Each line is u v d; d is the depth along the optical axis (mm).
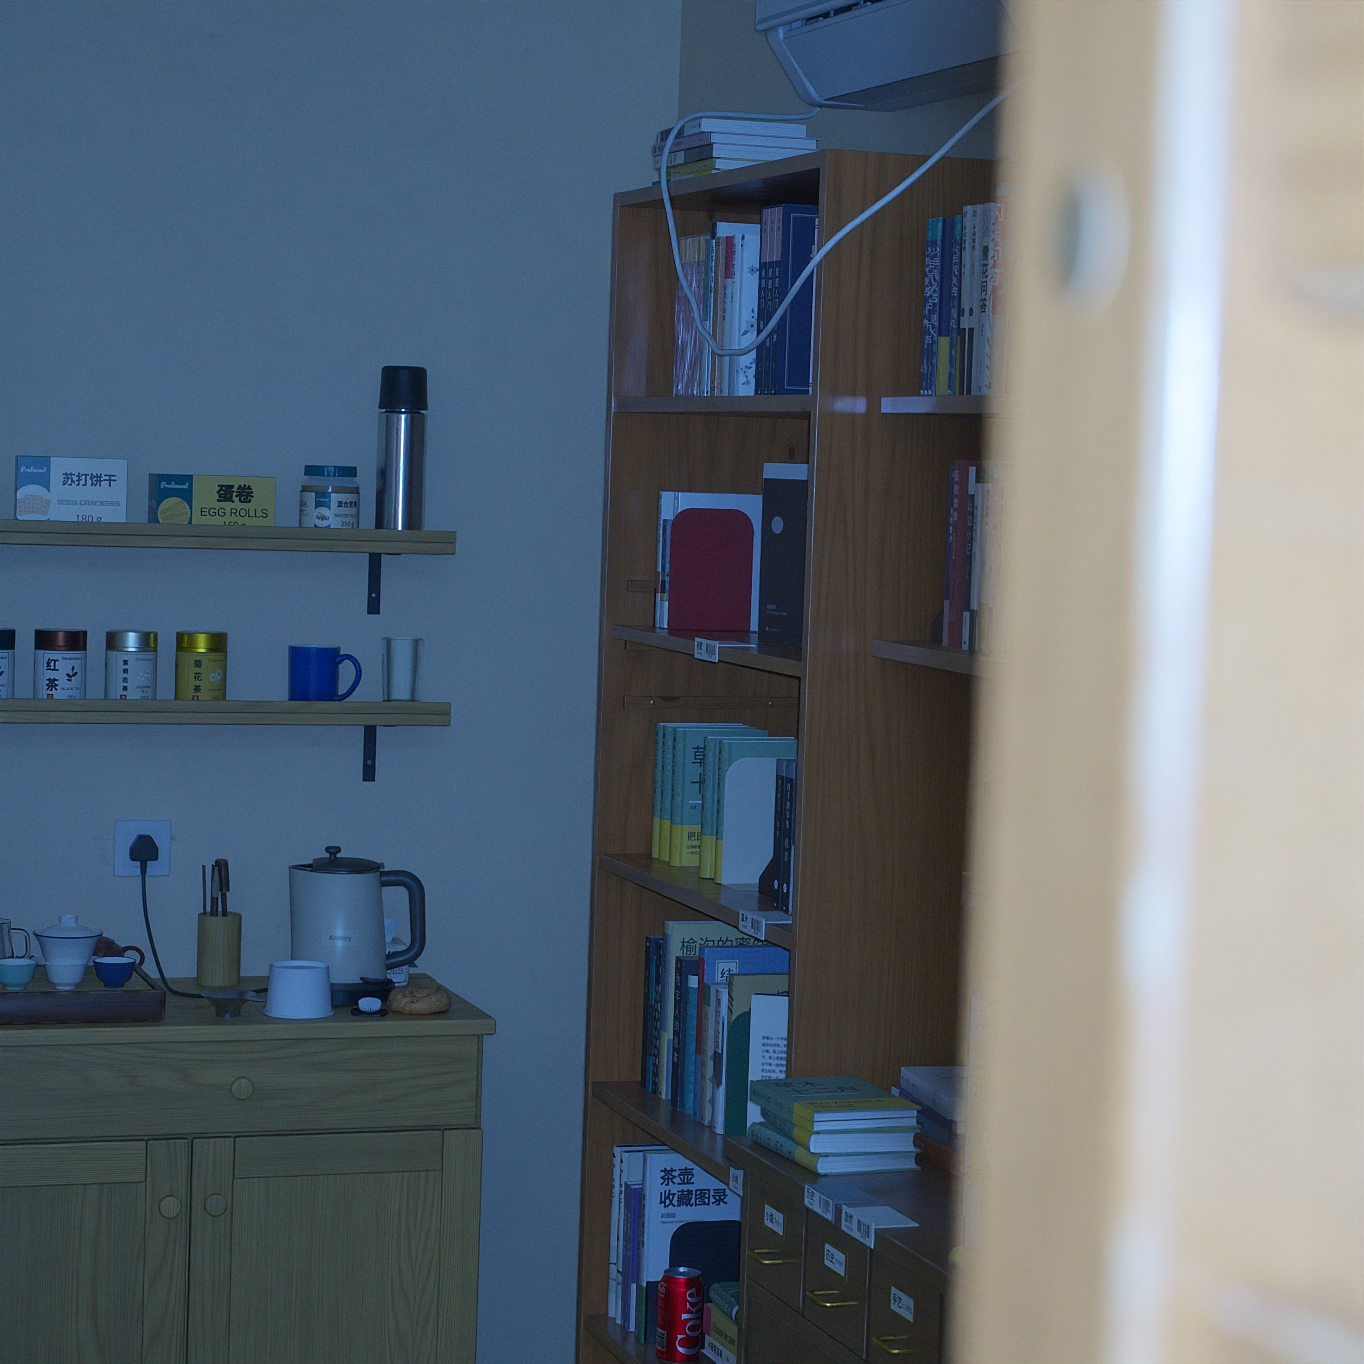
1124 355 458
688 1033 4382
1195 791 452
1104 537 463
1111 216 462
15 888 4951
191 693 4906
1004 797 494
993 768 498
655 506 4549
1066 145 476
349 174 5031
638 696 4550
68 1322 4623
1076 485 472
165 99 4931
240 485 4910
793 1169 3645
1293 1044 460
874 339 3798
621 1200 4557
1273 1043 459
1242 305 448
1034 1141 483
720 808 4275
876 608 3825
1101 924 463
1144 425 452
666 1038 4474
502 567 5159
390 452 4980
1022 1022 487
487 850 5187
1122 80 459
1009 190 3569
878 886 3854
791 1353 3672
